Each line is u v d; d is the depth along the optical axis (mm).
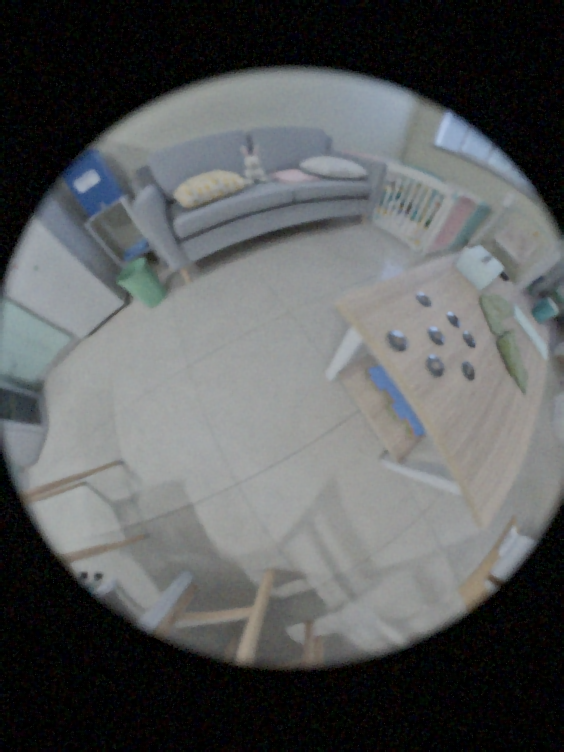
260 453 598
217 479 557
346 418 640
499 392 215
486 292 325
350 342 390
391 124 679
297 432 626
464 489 169
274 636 253
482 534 365
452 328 269
